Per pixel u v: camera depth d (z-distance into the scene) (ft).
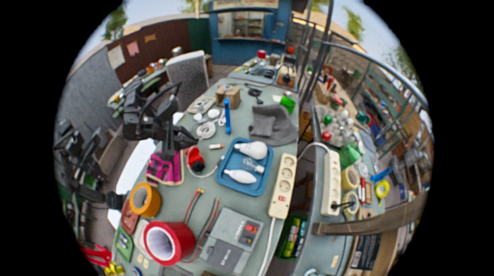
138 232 0.698
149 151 2.003
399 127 1.583
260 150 1.152
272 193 1.068
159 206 0.899
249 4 3.908
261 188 1.071
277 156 1.335
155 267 0.521
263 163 1.273
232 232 0.742
